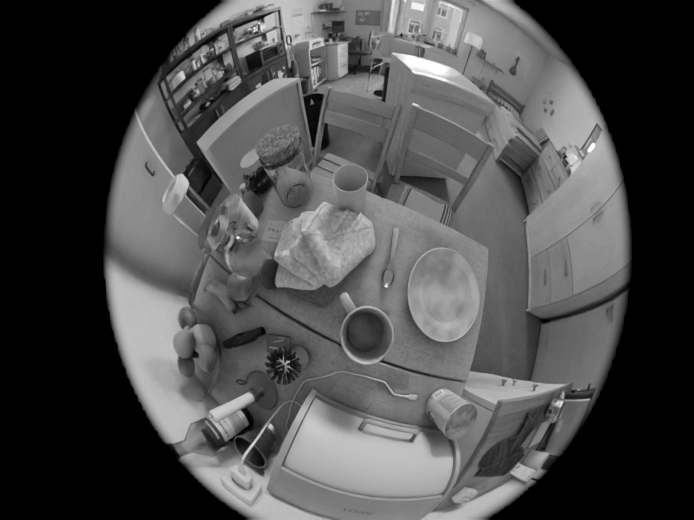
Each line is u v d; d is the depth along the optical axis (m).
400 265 0.383
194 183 0.965
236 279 0.282
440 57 1.834
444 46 1.672
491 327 1.032
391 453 0.171
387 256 0.388
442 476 0.119
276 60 1.085
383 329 0.304
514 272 1.199
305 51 1.408
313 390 0.271
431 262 0.372
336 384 0.290
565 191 0.685
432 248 0.402
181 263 0.528
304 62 1.596
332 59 1.857
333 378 0.294
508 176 1.667
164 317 0.268
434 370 0.307
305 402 0.221
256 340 0.302
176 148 0.663
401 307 0.352
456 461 0.139
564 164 0.710
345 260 0.313
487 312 1.073
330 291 0.329
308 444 0.154
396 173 0.769
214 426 0.106
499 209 1.427
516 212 1.454
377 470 0.139
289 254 0.309
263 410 0.243
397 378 0.321
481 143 0.482
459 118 0.823
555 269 0.788
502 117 1.530
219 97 0.759
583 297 0.418
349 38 1.688
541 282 0.947
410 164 1.234
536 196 1.266
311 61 1.625
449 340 0.311
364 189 0.341
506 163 1.689
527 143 1.216
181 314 0.202
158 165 0.191
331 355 0.310
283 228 0.381
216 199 1.273
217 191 1.276
